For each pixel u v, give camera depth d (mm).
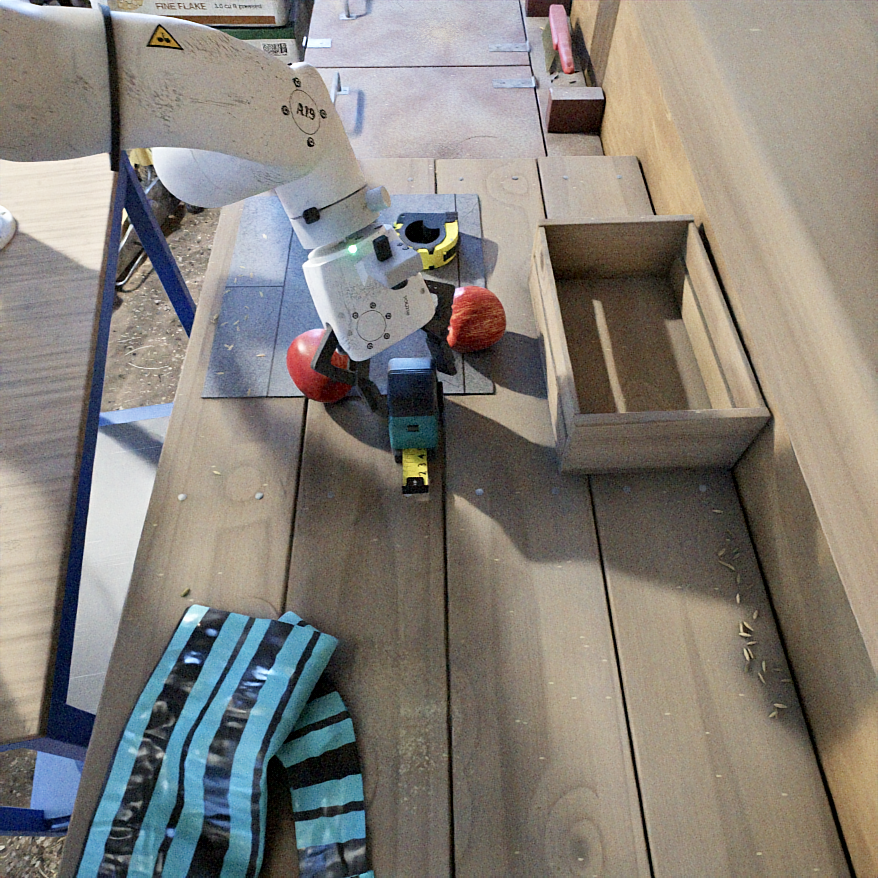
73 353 826
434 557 638
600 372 748
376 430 718
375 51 1374
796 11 210
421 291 614
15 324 853
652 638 595
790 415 157
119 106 359
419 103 1269
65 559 685
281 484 682
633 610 609
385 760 541
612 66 1127
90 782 532
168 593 618
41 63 344
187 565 633
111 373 1900
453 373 662
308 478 685
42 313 863
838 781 522
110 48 352
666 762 540
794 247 154
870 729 482
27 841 1274
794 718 558
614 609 610
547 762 540
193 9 2328
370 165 973
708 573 629
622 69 1069
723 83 190
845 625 509
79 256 922
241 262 858
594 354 762
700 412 610
